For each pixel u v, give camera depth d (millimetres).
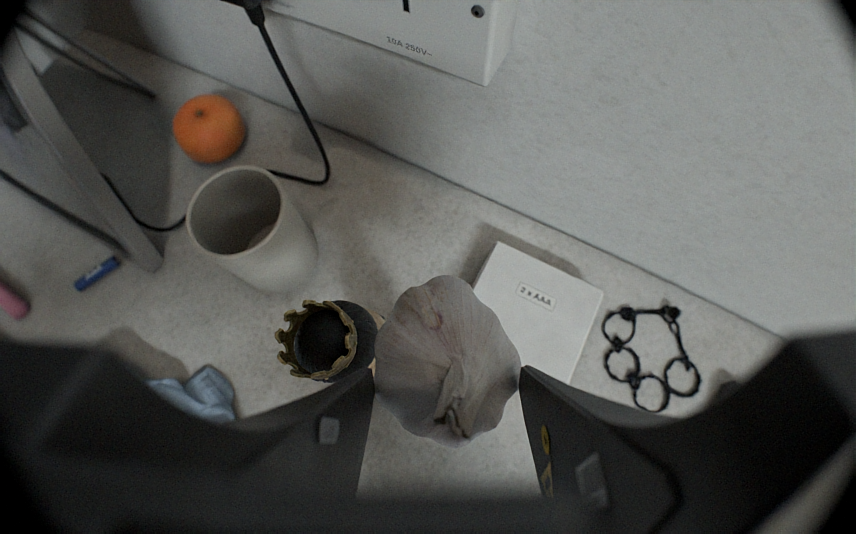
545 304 293
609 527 68
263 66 357
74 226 344
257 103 403
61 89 426
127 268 342
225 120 345
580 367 306
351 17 204
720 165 210
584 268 334
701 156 212
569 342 283
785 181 194
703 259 285
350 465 111
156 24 380
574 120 238
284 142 385
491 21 167
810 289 249
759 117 174
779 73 152
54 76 435
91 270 331
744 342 309
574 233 345
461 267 337
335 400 98
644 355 308
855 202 178
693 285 320
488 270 303
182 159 382
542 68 217
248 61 361
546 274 301
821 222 201
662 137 215
